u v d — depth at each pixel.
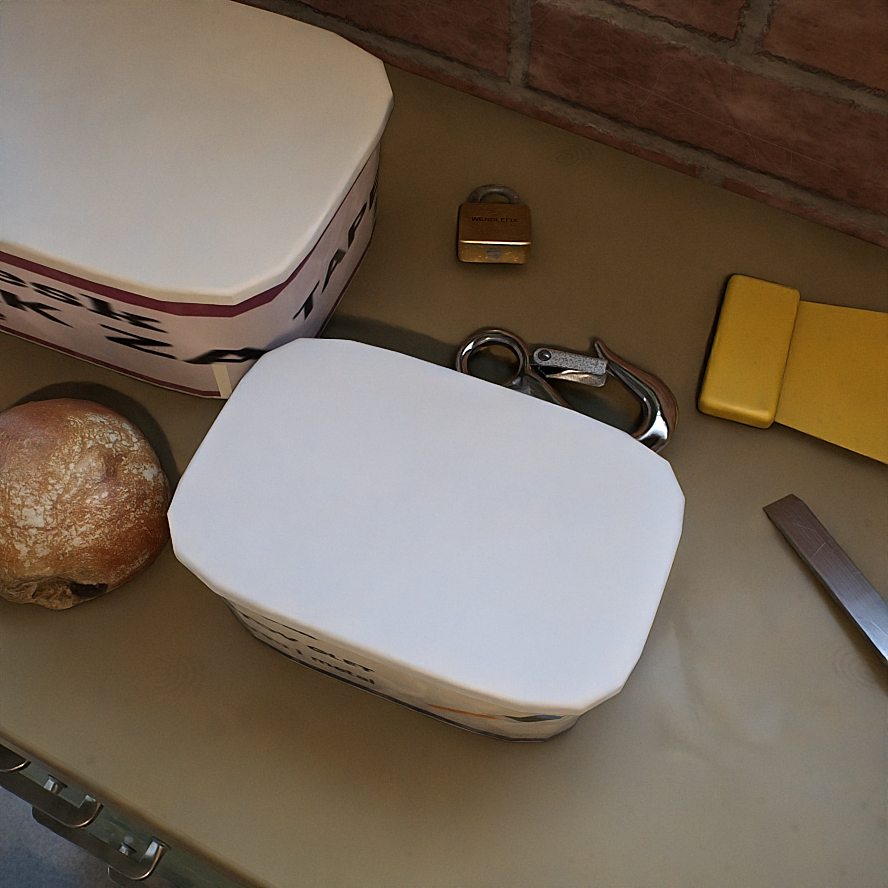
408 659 0.429
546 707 0.422
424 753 0.495
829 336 0.605
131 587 0.535
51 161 0.537
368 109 0.555
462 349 0.596
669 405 0.570
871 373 0.592
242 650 0.519
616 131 0.688
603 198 0.665
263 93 0.562
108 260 0.504
